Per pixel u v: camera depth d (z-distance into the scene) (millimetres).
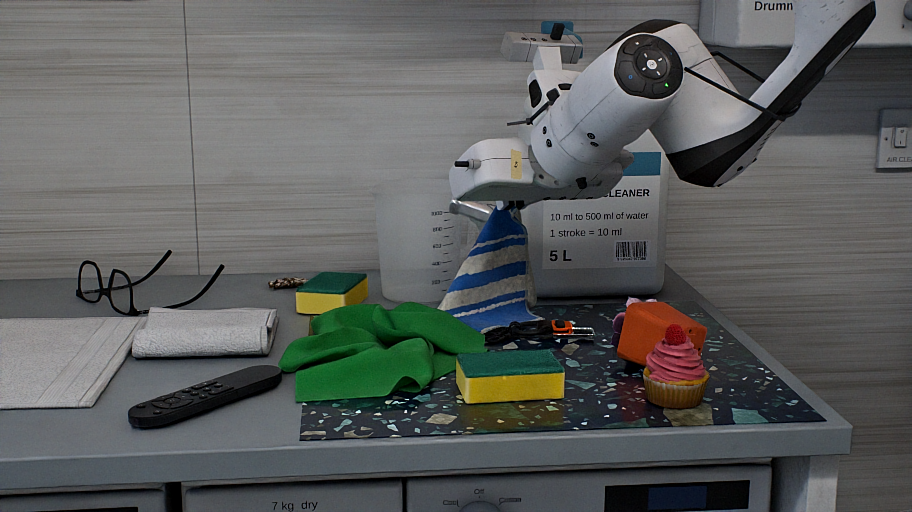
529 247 1492
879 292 1753
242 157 1612
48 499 1110
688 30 1195
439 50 1604
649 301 1260
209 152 1606
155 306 1482
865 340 1770
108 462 1025
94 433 1071
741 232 1709
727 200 1696
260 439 1055
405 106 1617
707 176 1184
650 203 1480
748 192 1696
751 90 1661
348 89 1604
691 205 1692
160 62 1571
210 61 1577
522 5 1600
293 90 1597
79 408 1133
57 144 1583
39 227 1607
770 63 1654
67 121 1577
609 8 1613
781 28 1475
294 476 1046
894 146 1687
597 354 1287
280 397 1161
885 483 1831
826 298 1747
